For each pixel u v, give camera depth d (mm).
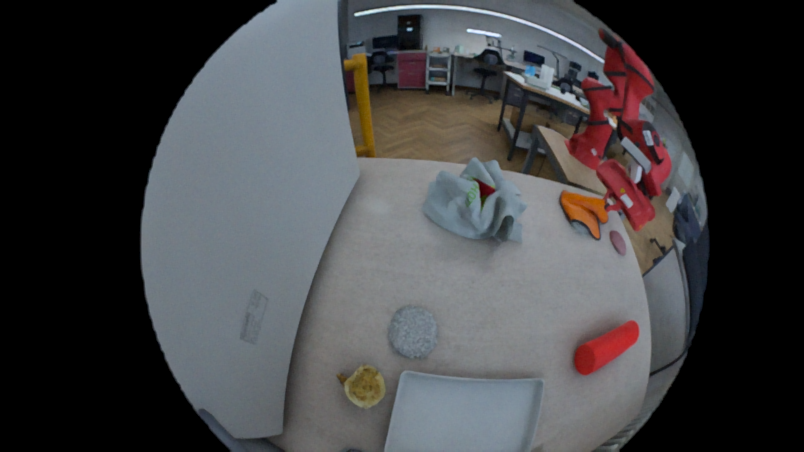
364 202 417
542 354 249
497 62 2331
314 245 291
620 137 309
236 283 136
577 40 1636
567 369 228
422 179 460
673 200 1752
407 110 2688
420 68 3012
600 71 2058
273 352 183
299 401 198
